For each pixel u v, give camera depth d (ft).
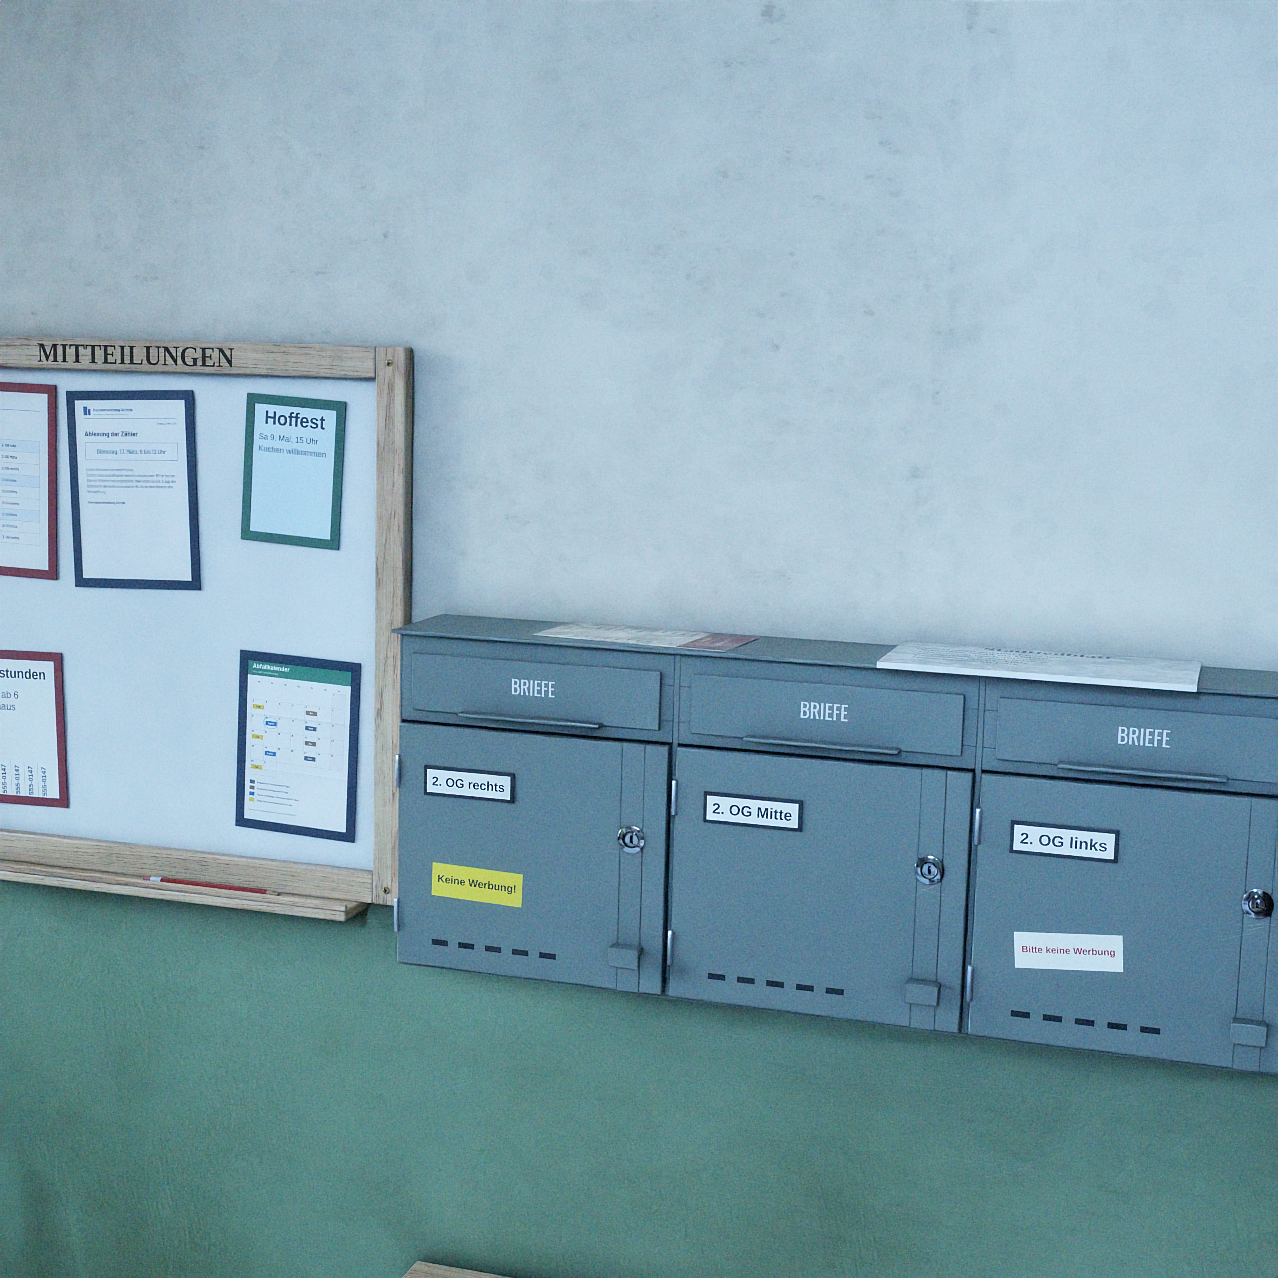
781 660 6.018
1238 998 5.734
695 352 6.424
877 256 6.201
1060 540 6.145
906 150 6.129
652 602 6.585
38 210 7.103
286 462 6.889
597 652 6.241
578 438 6.588
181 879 7.147
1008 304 6.097
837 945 6.089
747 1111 6.720
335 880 7.007
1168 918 5.766
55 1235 7.685
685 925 6.236
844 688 5.993
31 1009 7.575
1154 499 6.041
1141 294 5.972
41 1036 7.578
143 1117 7.484
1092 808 5.791
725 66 6.268
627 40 6.354
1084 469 6.093
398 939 6.558
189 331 6.981
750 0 6.215
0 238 7.167
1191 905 5.740
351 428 6.800
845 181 6.200
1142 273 5.962
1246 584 5.991
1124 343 6.006
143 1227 7.552
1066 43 5.941
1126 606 6.110
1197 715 5.681
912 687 5.944
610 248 6.465
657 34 6.321
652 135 6.371
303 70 6.713
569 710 6.280
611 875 6.291
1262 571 5.972
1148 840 5.753
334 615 6.917
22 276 7.160
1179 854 5.731
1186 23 5.829
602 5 6.364
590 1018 6.854
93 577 7.192
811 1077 6.632
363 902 7.019
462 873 6.451
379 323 6.753
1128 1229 6.367
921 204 6.137
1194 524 6.014
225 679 7.086
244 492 6.954
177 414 6.995
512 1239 7.066
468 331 6.657
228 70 6.799
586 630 6.469
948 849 5.940
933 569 6.280
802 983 6.141
